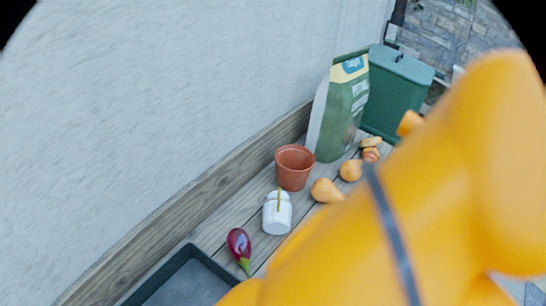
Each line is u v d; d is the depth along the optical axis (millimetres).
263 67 600
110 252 468
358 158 902
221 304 247
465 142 54
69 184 341
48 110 253
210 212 707
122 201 461
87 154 348
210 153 620
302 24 616
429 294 60
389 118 1028
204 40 415
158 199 548
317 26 679
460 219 57
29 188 275
